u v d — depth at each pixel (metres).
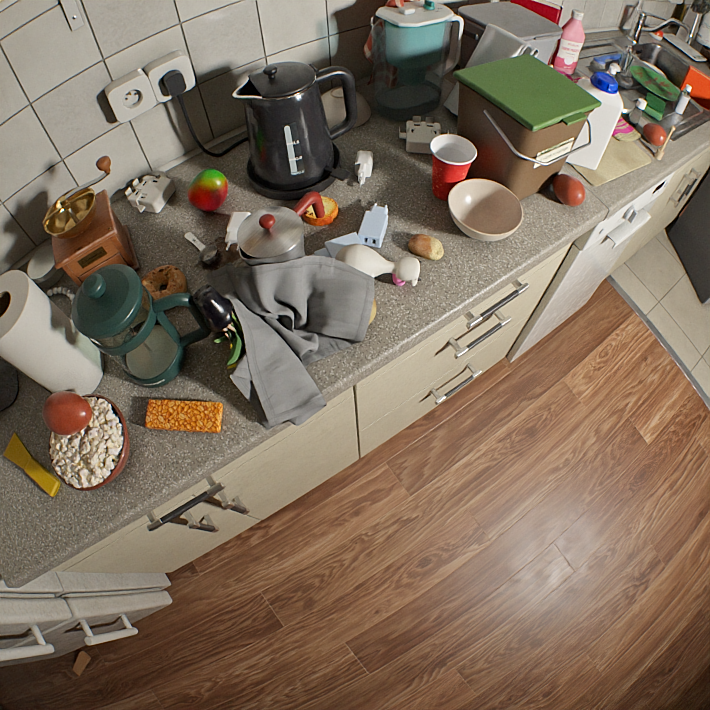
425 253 0.728
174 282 0.707
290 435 0.828
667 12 1.265
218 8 0.627
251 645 1.233
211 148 0.885
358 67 0.927
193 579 1.329
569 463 1.458
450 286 0.716
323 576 1.337
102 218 0.664
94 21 0.504
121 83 0.615
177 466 0.606
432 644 1.224
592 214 0.783
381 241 0.743
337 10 0.759
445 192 0.771
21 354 0.491
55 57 0.510
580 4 1.046
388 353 0.674
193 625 1.258
